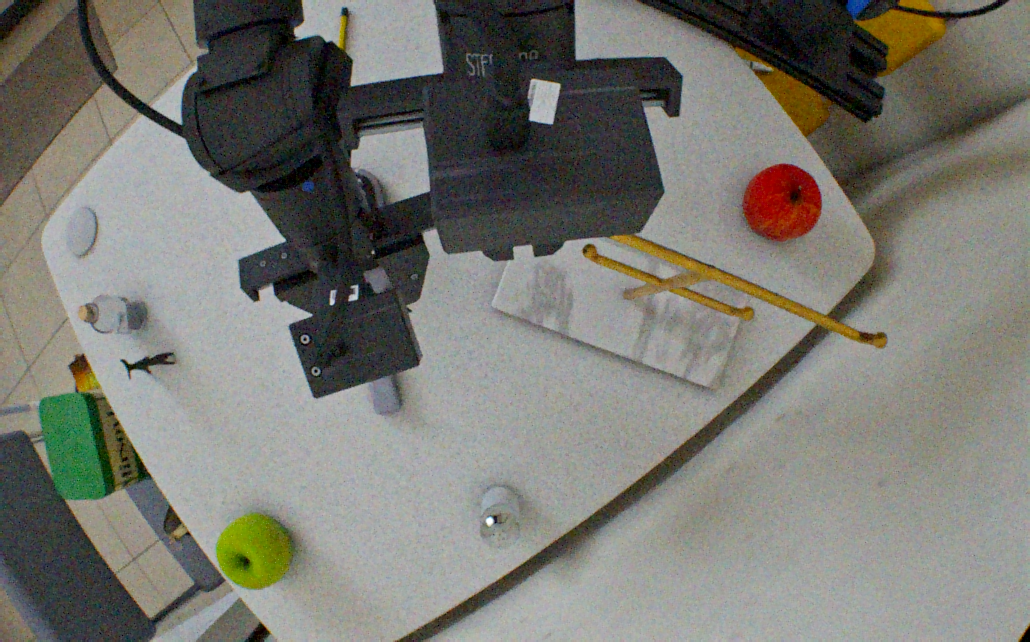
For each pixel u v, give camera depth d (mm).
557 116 165
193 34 1341
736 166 553
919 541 211
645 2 559
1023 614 136
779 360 599
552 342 543
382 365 321
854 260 548
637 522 498
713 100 558
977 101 645
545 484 535
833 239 549
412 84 241
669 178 552
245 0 221
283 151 254
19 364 1284
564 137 163
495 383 541
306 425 538
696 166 553
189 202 551
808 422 428
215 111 236
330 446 537
